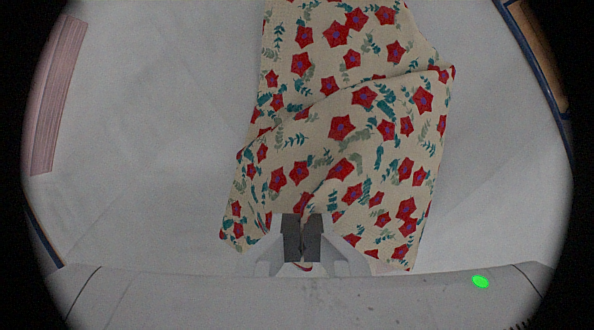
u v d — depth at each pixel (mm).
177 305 68
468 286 71
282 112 186
